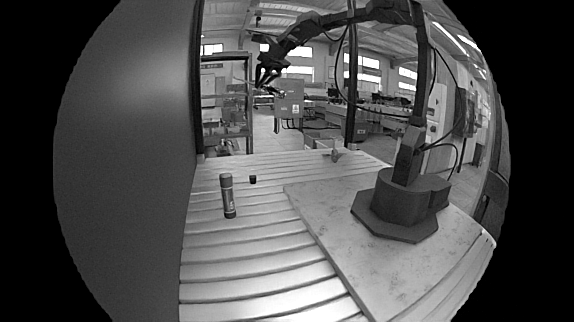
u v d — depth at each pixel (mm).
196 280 260
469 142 2816
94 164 95
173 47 321
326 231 353
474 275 174
